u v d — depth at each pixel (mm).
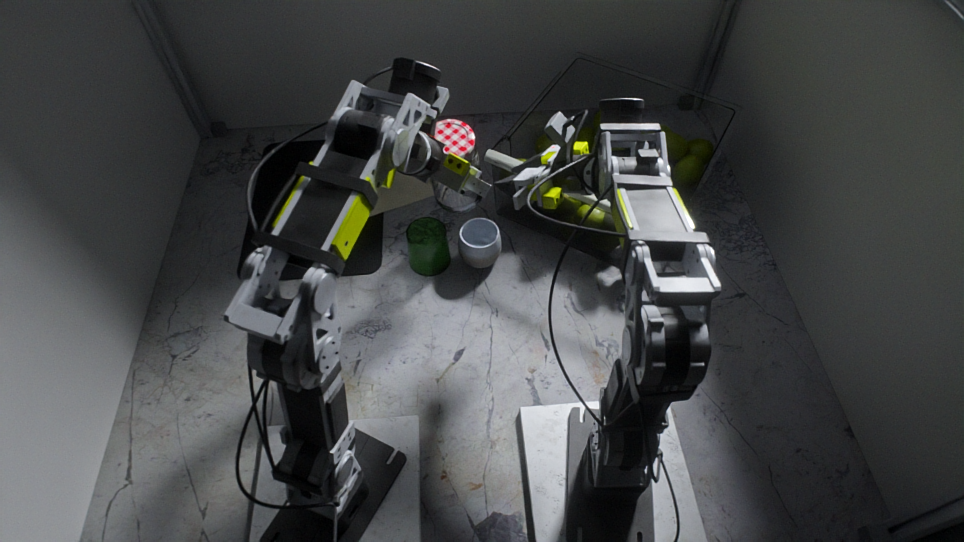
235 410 980
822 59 964
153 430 959
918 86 765
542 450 923
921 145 768
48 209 843
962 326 722
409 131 657
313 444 740
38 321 807
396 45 1268
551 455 918
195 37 1211
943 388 758
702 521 871
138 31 1127
